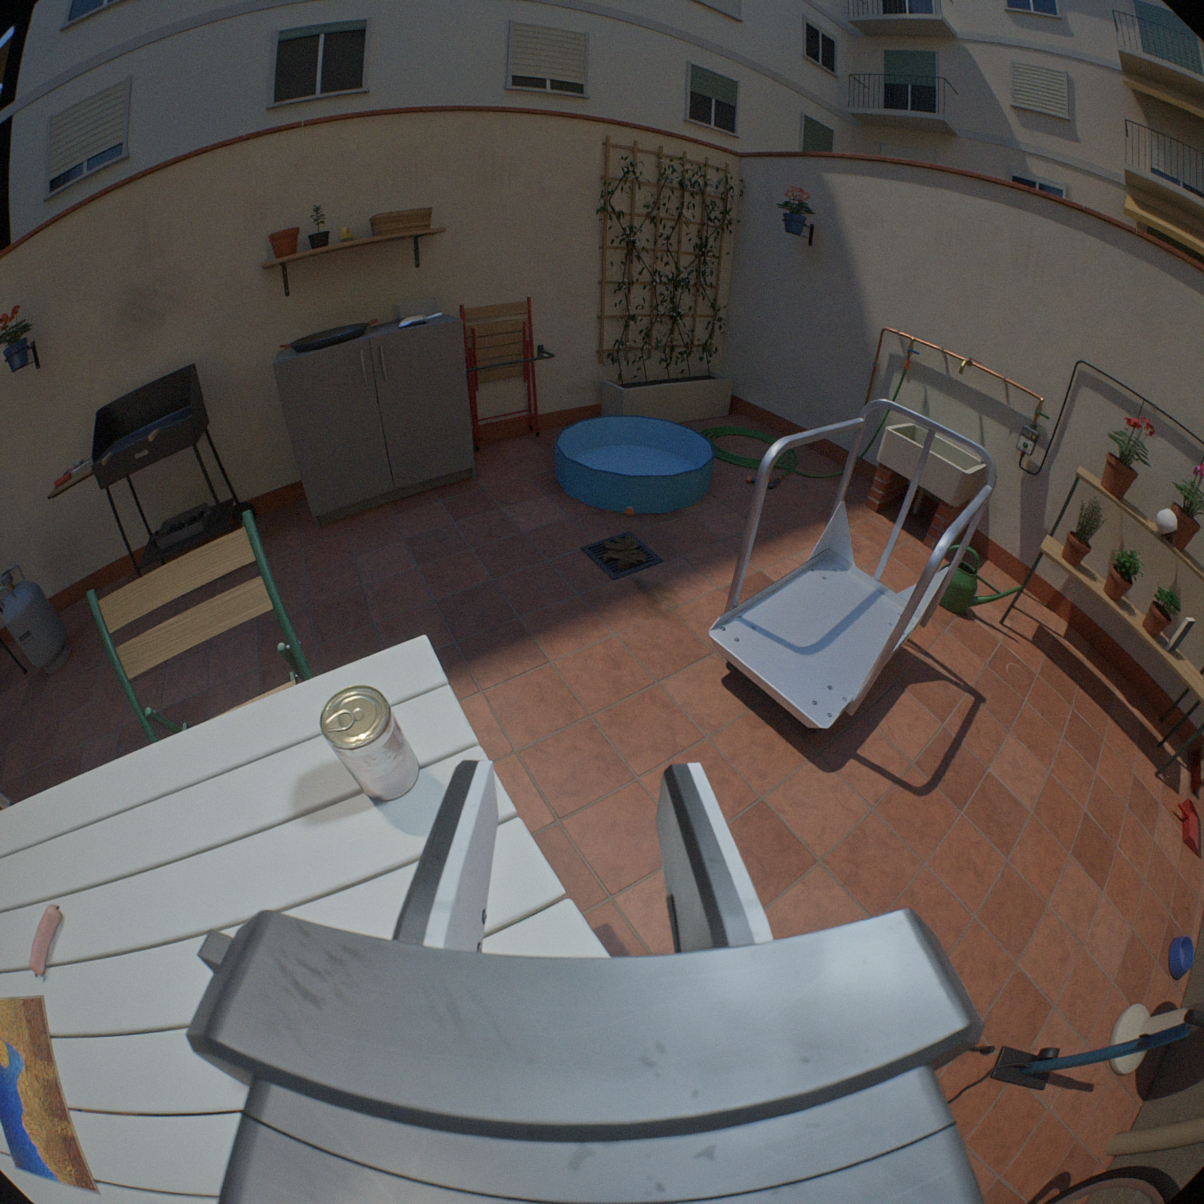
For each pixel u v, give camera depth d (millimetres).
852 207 1917
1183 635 913
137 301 1174
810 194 2084
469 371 2339
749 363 3226
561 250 2308
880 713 1408
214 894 328
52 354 957
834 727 1375
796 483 2618
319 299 1797
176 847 354
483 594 1803
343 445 1967
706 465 2274
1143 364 936
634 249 2496
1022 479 1818
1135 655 1379
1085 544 1342
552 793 1215
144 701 1272
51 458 1218
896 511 2472
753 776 1258
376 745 395
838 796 1194
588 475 2204
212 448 1787
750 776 1258
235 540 746
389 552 1999
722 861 77
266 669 1463
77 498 1440
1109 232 744
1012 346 1566
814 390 2846
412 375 1959
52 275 720
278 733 496
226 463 1988
